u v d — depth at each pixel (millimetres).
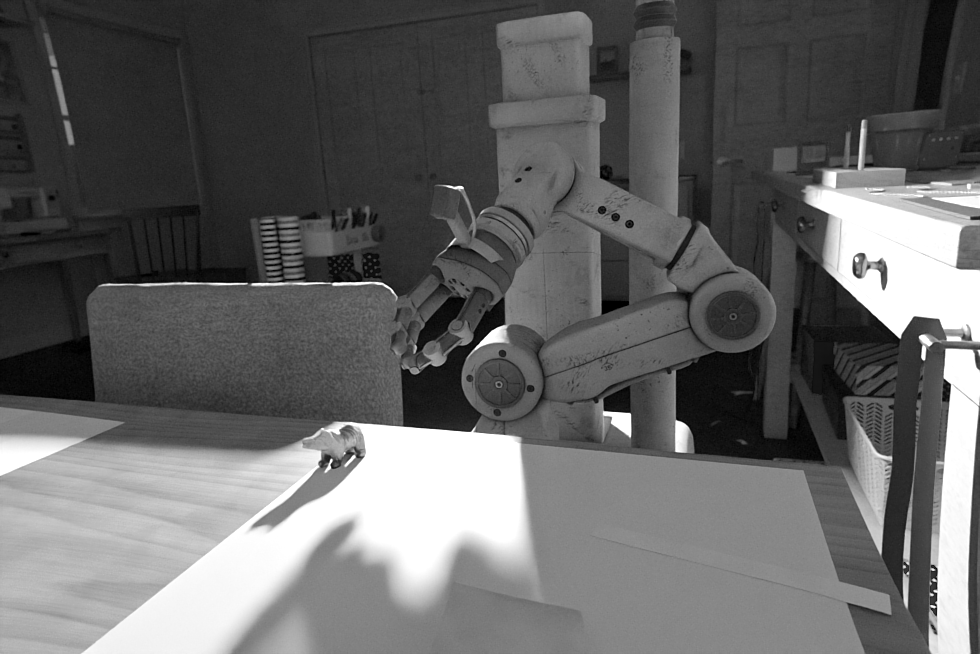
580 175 612
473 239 552
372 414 713
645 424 744
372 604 330
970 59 2592
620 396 2675
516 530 390
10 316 3955
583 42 774
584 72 784
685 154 4218
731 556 353
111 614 339
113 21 4590
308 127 5075
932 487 562
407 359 533
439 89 4673
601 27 4219
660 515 398
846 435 1596
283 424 588
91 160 4416
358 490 451
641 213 592
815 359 1894
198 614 331
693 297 592
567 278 818
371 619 319
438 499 432
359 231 2550
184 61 5201
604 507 410
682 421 2388
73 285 4332
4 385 3350
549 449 498
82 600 353
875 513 1261
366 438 539
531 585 338
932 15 4328
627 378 627
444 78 4636
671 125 672
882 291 800
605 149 4373
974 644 558
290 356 722
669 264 601
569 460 478
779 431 2194
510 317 857
